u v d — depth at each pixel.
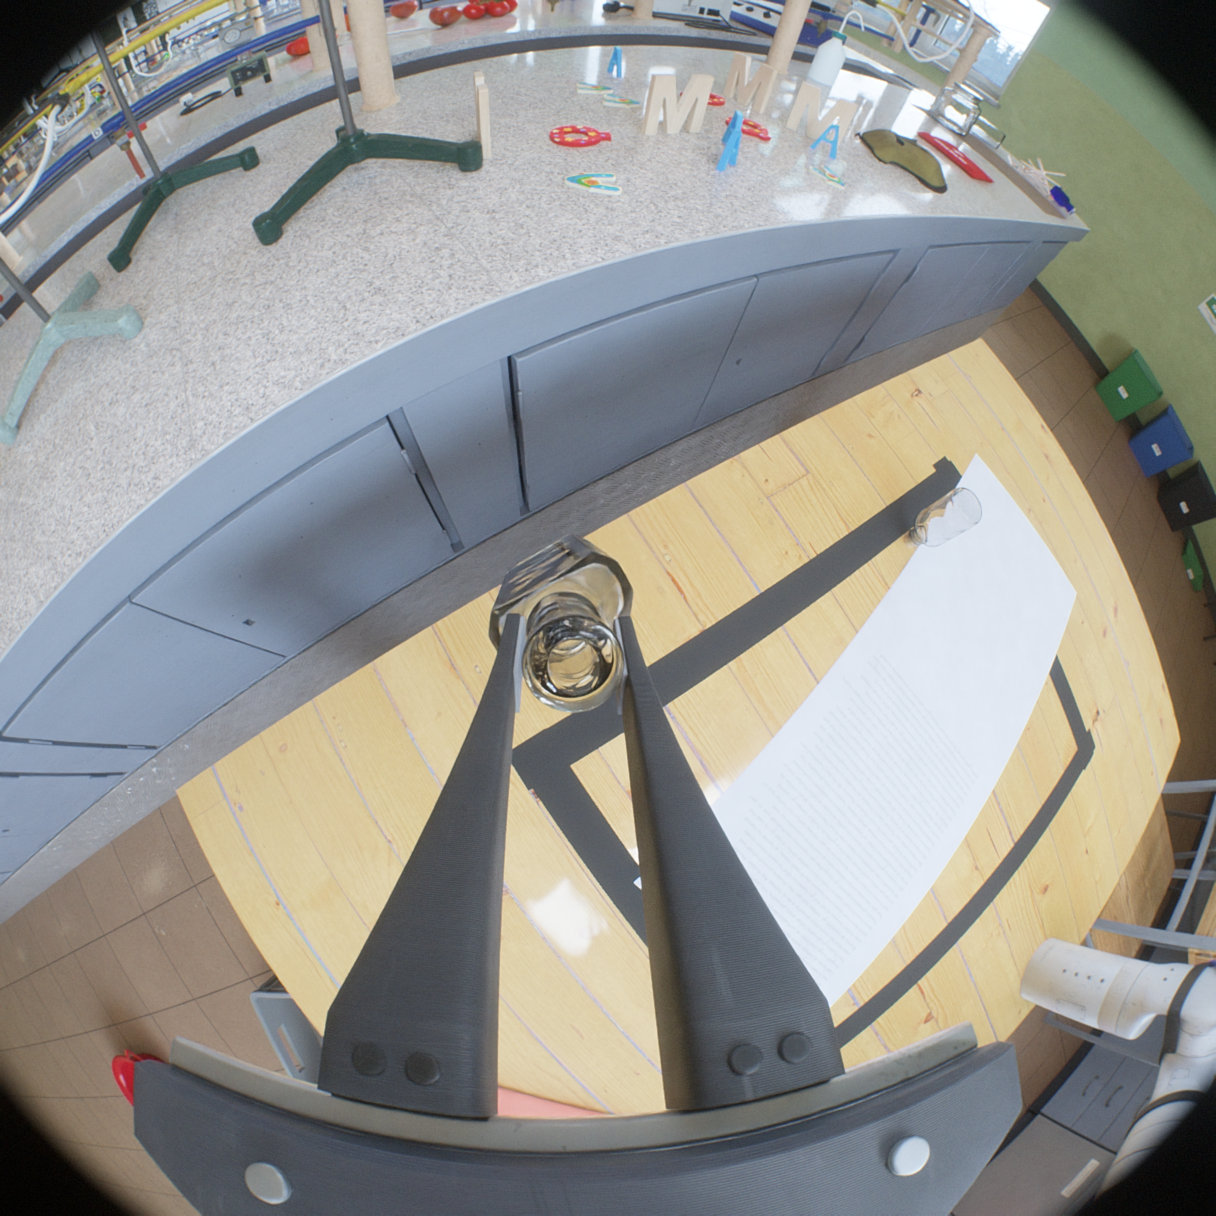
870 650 0.439
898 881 0.387
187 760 0.857
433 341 0.377
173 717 0.665
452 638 0.405
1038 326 1.896
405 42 0.612
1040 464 0.542
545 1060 0.321
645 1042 0.334
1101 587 0.507
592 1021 0.336
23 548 0.272
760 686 0.421
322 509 0.522
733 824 0.390
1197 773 1.342
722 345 0.711
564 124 0.475
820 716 0.419
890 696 0.430
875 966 0.364
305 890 0.338
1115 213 1.120
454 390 0.488
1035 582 0.487
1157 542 1.640
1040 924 0.382
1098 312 1.660
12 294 0.385
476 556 0.937
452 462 0.611
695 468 1.224
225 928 0.912
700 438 1.047
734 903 0.065
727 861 0.072
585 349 0.550
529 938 0.352
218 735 0.867
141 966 0.809
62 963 0.708
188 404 0.325
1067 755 0.437
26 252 0.388
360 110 0.478
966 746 0.426
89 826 0.726
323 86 0.563
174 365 0.333
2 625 0.250
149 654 0.489
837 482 0.480
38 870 0.652
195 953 0.869
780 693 0.421
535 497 0.857
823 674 0.429
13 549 0.269
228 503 0.376
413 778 0.375
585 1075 0.320
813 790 0.402
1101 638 0.486
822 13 0.637
